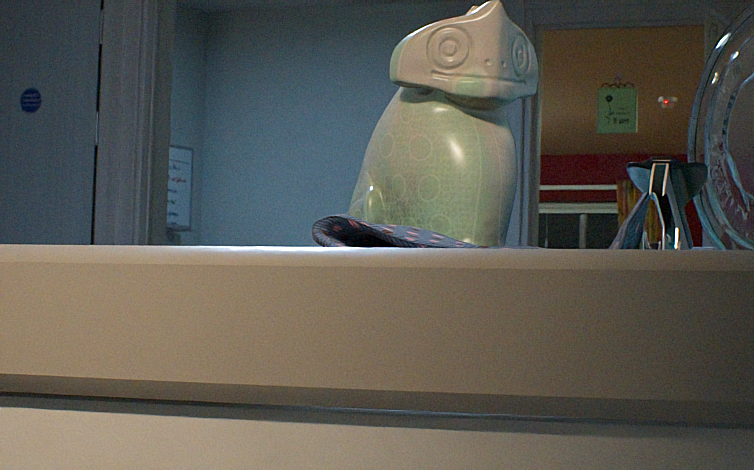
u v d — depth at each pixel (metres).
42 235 5.792
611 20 8.130
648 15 8.066
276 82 8.740
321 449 0.504
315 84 8.662
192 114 8.771
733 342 0.452
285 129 8.707
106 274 0.521
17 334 0.531
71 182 5.765
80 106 5.771
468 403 0.480
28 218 5.815
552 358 0.470
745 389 0.450
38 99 5.827
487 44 0.756
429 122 0.765
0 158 5.868
